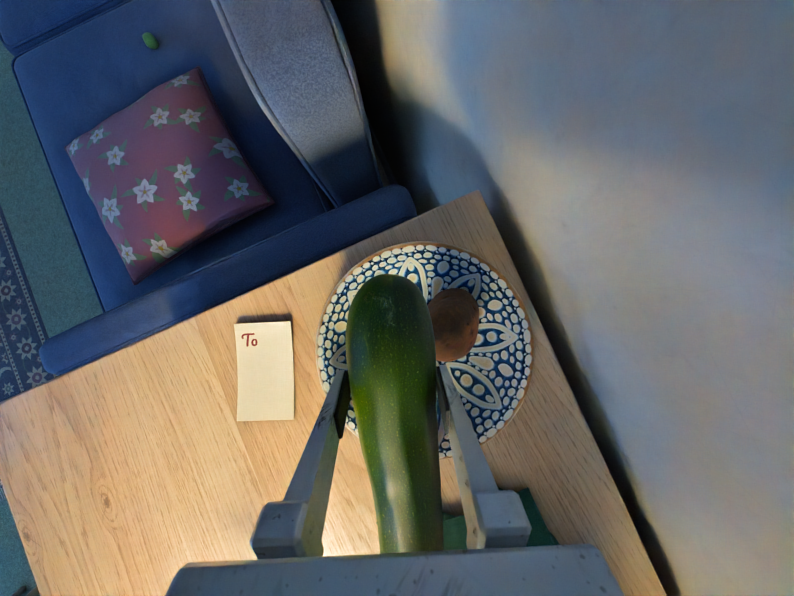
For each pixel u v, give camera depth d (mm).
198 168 613
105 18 749
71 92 743
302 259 534
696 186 119
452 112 316
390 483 136
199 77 663
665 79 113
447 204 278
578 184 181
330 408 129
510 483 266
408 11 316
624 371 216
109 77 743
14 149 1225
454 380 266
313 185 716
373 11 436
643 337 183
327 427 118
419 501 138
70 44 750
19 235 1210
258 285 549
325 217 533
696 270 133
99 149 627
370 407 135
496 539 78
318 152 408
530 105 193
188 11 732
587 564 66
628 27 118
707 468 177
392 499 137
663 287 153
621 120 137
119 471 285
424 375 137
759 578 174
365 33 539
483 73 229
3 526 1169
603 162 157
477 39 218
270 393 278
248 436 280
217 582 66
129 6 745
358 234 530
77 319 1184
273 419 275
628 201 152
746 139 98
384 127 766
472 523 88
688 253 133
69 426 290
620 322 198
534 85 182
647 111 124
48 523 287
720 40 94
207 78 727
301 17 282
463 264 248
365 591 63
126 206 614
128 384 288
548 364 268
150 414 286
